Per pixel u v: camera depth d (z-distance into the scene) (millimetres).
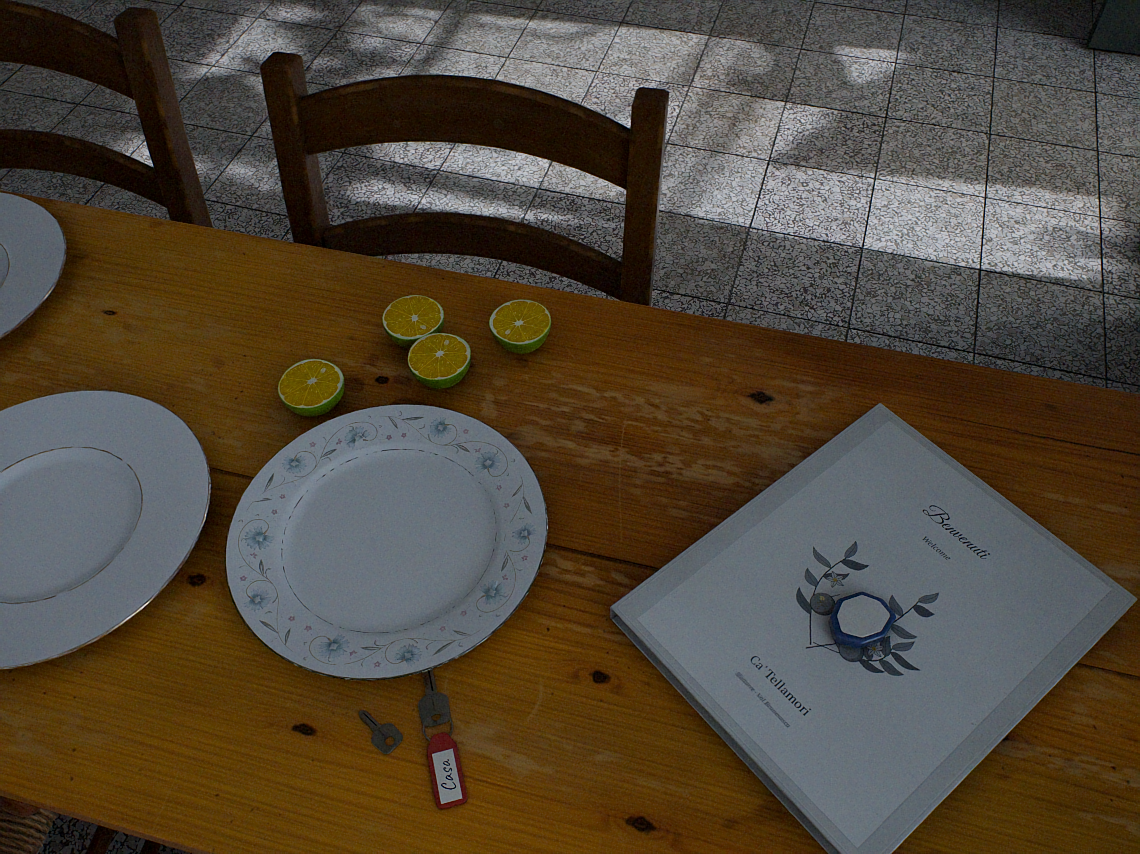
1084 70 2571
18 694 737
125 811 683
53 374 933
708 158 2368
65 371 935
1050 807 676
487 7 2806
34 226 1037
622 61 2628
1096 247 2157
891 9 2768
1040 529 790
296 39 2717
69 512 829
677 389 910
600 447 871
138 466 848
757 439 874
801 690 710
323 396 873
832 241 2181
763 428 881
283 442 879
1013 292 2075
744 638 735
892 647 729
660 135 998
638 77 2581
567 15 2773
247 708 728
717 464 858
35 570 795
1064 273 2108
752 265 2138
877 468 829
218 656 754
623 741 709
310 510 827
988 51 2632
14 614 762
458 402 905
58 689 739
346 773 697
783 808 678
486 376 924
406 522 818
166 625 770
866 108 2483
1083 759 696
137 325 971
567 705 726
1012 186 2288
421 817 678
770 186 2300
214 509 836
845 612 734
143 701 732
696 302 2071
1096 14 2737
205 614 776
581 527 820
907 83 2547
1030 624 739
